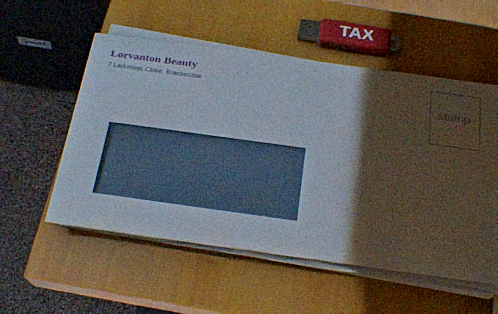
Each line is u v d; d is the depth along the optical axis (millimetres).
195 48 381
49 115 1567
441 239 341
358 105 368
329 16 417
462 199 349
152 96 368
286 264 353
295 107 367
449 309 347
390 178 353
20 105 1574
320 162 355
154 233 340
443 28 417
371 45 400
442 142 361
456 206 348
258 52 387
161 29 409
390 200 348
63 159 354
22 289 1403
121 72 373
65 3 1329
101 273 348
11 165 1513
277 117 365
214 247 345
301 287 349
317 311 344
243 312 342
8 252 1433
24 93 1588
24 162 1517
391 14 420
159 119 362
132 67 374
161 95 368
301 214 344
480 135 363
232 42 407
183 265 351
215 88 370
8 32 1426
